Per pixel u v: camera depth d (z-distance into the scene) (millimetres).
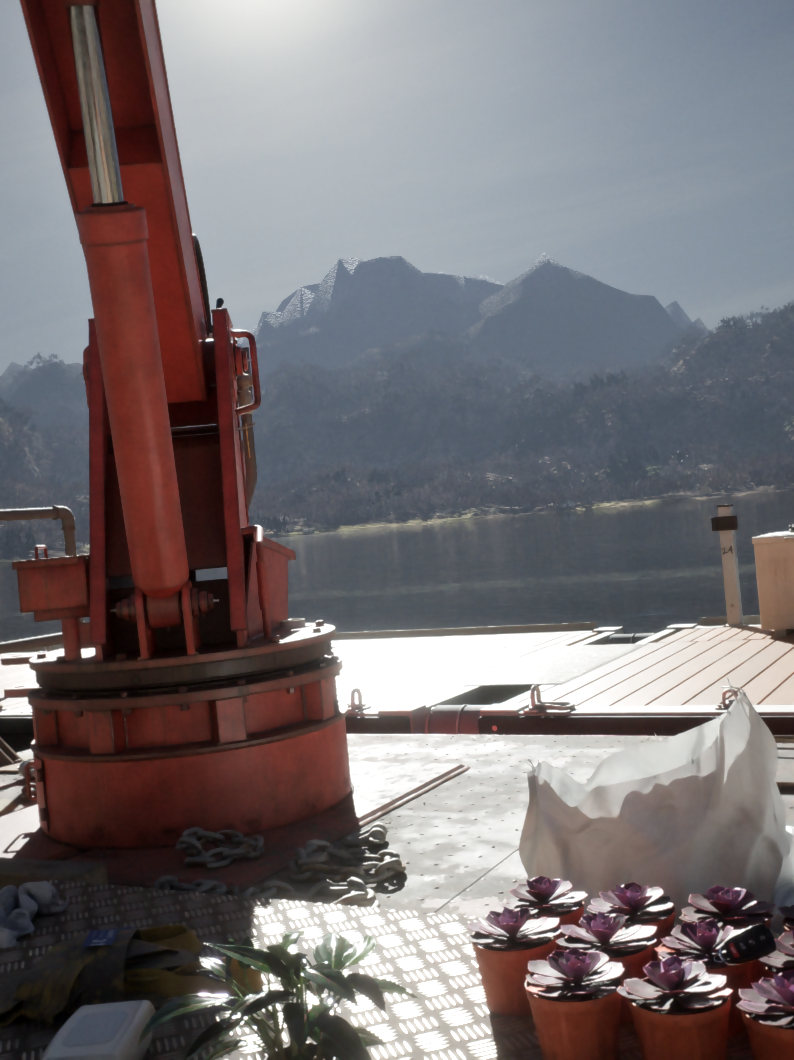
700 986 1372
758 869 1866
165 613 3066
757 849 1855
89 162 2711
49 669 3199
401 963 1804
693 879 1856
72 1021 1545
